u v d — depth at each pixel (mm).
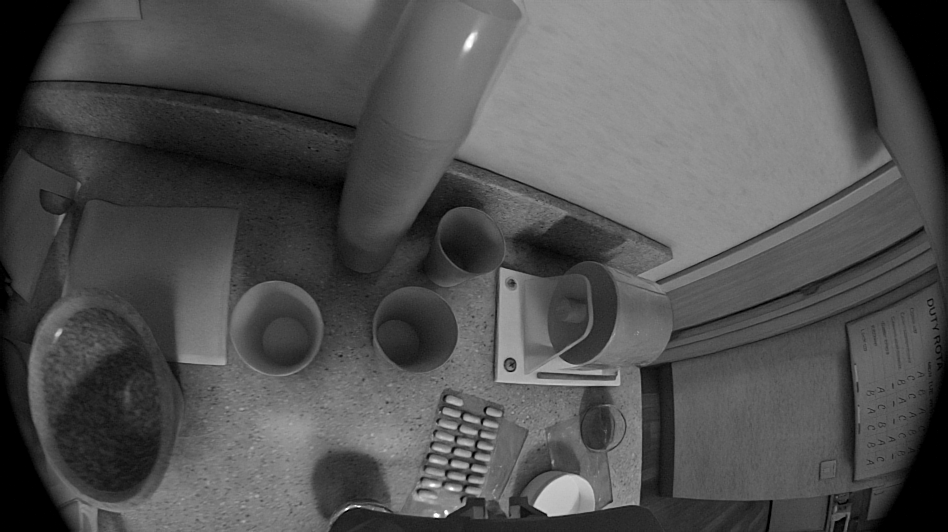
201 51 184
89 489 71
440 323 298
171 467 176
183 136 250
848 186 255
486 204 372
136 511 132
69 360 108
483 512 198
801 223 341
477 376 352
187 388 214
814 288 905
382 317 301
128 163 235
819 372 899
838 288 785
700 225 410
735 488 1089
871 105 137
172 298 232
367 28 197
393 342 324
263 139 272
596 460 377
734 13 142
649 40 187
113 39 127
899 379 467
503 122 286
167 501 158
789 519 1797
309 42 202
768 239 396
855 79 128
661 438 1644
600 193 371
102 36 116
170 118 223
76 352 116
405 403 308
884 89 90
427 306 298
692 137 268
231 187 297
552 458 352
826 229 845
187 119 230
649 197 367
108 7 93
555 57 217
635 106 249
